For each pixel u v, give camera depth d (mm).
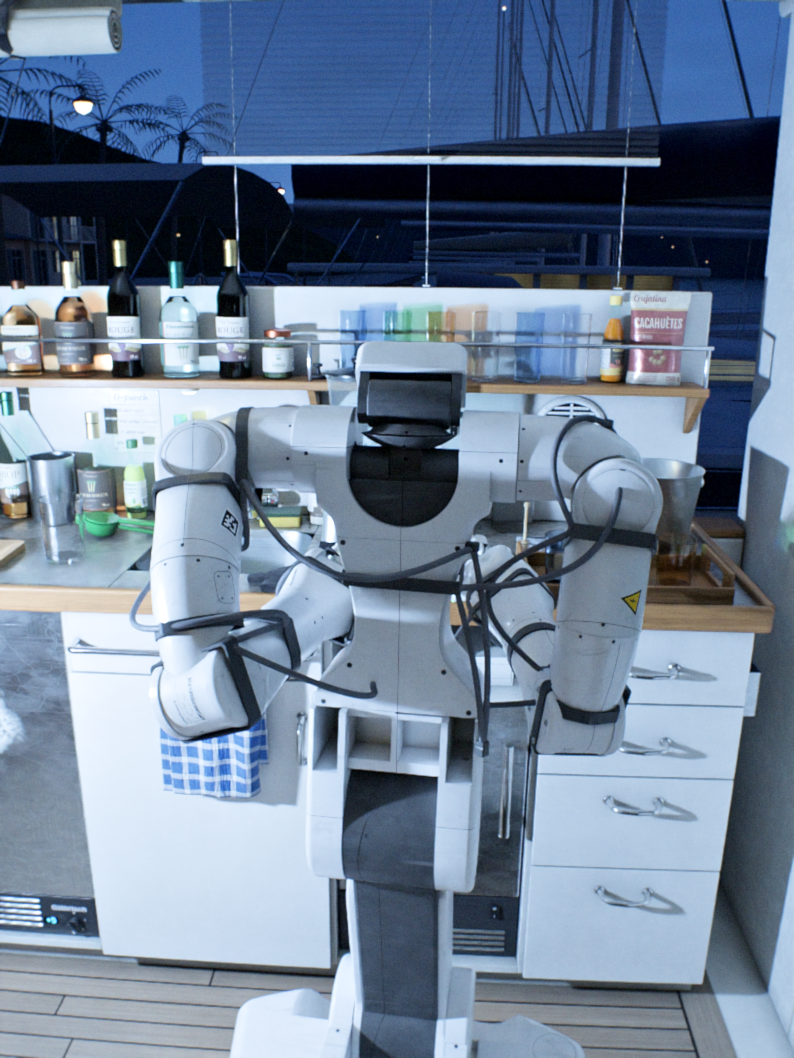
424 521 978
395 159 1915
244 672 878
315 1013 1408
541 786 1692
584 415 958
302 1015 1383
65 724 1747
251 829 1760
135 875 1810
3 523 2073
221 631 884
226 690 855
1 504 2198
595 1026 1806
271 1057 1293
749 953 2003
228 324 1943
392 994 1201
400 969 1170
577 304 1978
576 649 952
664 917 1762
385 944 1149
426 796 1021
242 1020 1362
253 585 1686
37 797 1801
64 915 1892
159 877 1808
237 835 1766
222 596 896
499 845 1780
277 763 1713
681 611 1557
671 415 2036
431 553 974
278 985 1910
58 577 1718
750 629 1559
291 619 986
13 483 2079
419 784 1033
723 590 1589
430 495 972
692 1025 1805
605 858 1730
